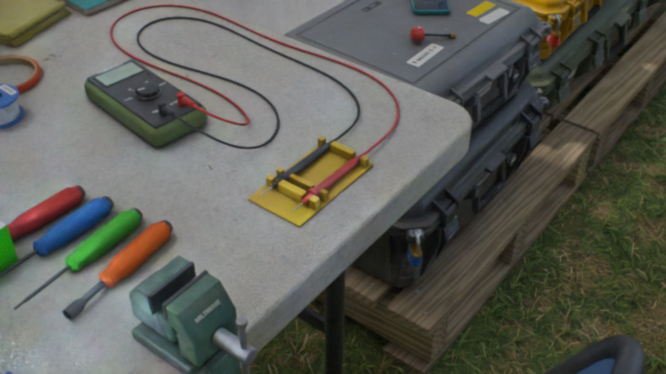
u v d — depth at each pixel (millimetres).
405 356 1583
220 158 901
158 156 903
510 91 1595
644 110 2309
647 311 1710
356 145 922
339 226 814
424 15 1539
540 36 1542
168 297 662
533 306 1701
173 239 797
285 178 851
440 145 924
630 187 2036
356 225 816
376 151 914
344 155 894
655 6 2508
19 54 1075
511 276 1787
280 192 849
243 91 1009
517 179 1827
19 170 880
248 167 888
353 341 1624
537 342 1642
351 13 1542
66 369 672
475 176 1528
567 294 1746
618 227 1900
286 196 846
